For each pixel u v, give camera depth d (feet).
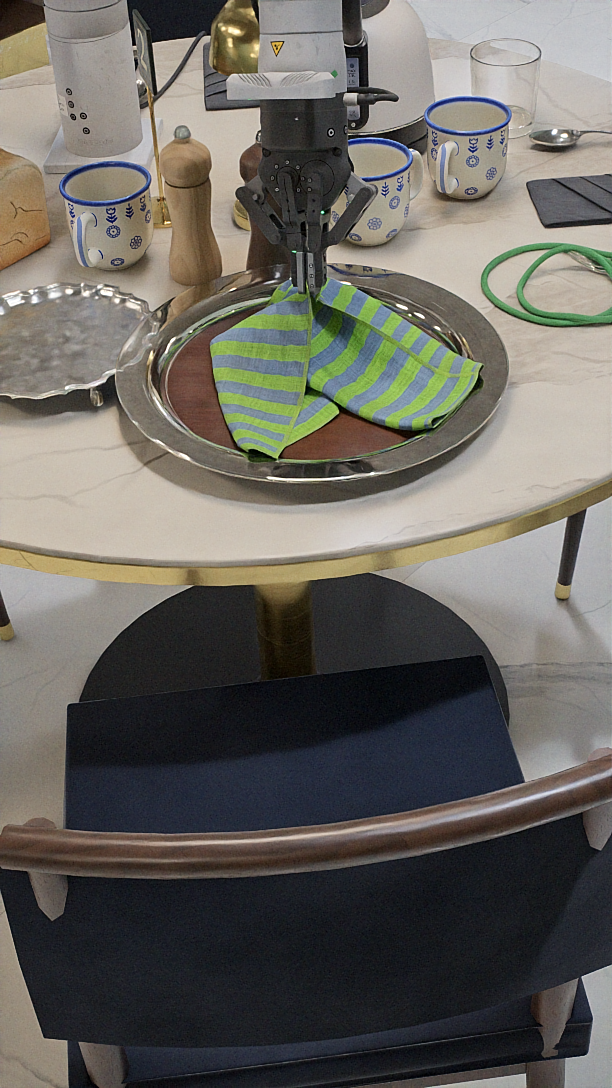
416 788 4.530
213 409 4.427
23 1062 5.615
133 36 7.654
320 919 3.113
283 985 3.245
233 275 4.899
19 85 6.397
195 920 3.095
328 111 4.177
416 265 5.091
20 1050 5.654
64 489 4.233
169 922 3.099
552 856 3.157
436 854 3.050
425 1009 3.393
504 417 4.402
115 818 4.493
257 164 4.729
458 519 4.055
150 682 7.026
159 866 2.844
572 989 3.771
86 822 4.486
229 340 4.517
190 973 3.203
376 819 2.881
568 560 7.245
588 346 4.668
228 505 4.145
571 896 3.261
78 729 4.776
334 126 4.202
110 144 5.705
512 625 7.302
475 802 2.899
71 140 5.733
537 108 5.994
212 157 5.784
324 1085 3.967
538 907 3.245
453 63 6.368
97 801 4.546
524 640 7.219
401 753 4.639
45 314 4.827
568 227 5.245
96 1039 3.417
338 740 4.692
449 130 5.211
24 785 6.660
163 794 4.556
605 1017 5.652
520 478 4.179
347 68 5.367
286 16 4.086
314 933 3.139
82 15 5.380
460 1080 4.121
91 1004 3.314
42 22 12.409
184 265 5.009
